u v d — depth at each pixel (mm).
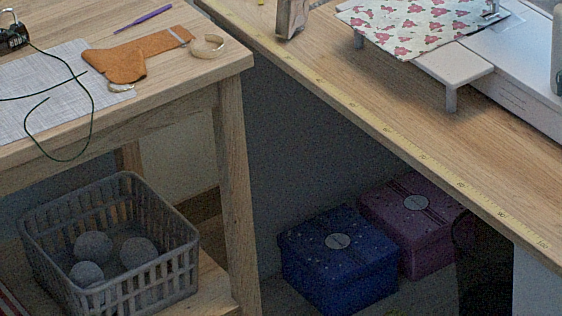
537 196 2547
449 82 2676
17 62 2897
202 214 3780
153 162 3632
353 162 3602
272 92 3357
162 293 3194
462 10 2856
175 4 3034
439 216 3553
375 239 3502
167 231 3294
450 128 2715
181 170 3693
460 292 3531
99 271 3235
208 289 3255
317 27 3011
